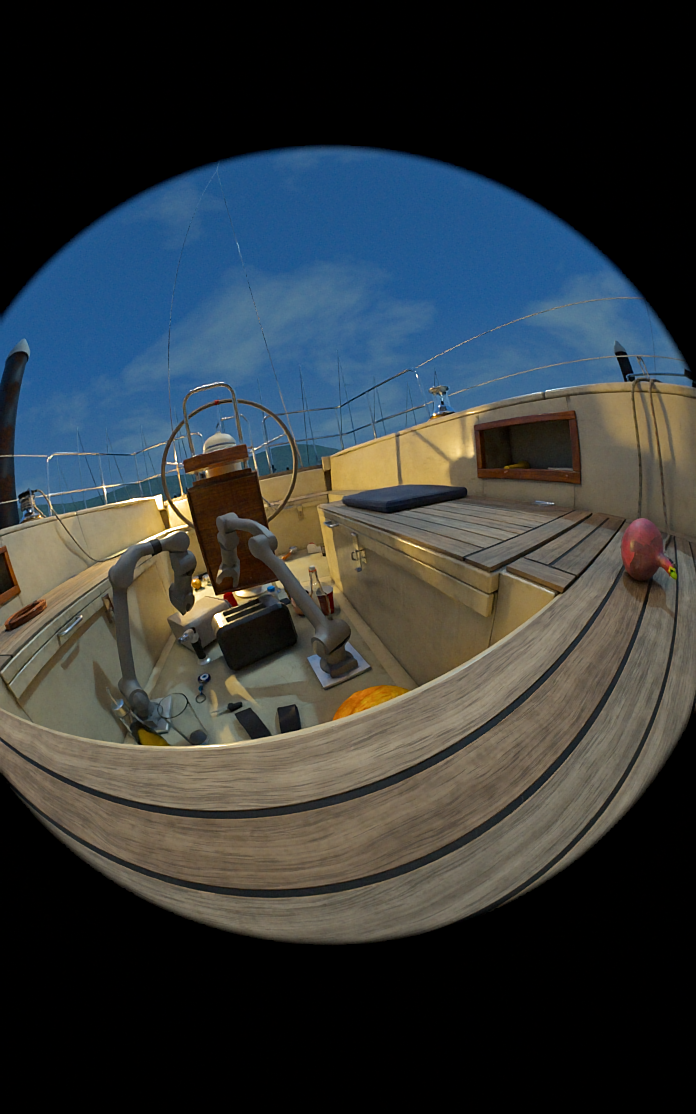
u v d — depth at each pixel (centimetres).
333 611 104.4
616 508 31.6
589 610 13.8
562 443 56.3
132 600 77.9
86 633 45.6
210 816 6.2
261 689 65.9
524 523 40.9
